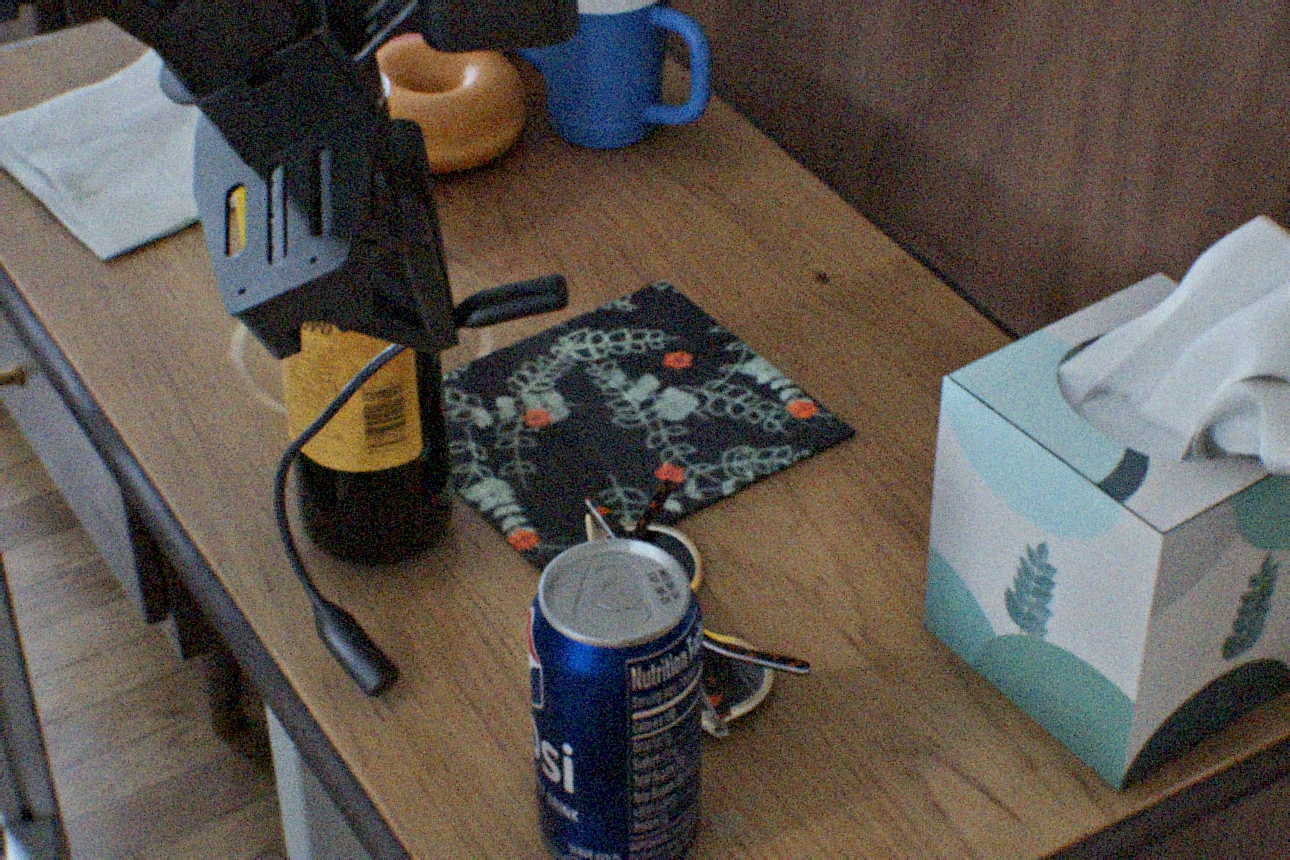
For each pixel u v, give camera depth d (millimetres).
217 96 725
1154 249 1170
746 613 987
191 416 1089
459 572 1007
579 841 860
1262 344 843
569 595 823
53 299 1160
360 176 727
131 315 1149
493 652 970
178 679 2092
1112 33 1134
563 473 1053
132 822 1965
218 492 1048
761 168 1245
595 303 1154
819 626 981
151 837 1952
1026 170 1220
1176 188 1142
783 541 1021
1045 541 886
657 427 1077
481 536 1025
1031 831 895
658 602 820
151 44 698
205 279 1172
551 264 1180
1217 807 915
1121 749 897
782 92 1356
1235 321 856
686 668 819
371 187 765
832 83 1317
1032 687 930
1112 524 850
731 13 1363
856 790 911
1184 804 909
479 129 1220
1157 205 1156
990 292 1282
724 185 1233
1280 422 839
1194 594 864
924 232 1306
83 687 2085
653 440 1070
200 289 1165
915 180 1294
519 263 1180
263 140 747
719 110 1289
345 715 944
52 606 2164
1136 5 1114
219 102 734
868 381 1106
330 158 739
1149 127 1139
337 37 723
